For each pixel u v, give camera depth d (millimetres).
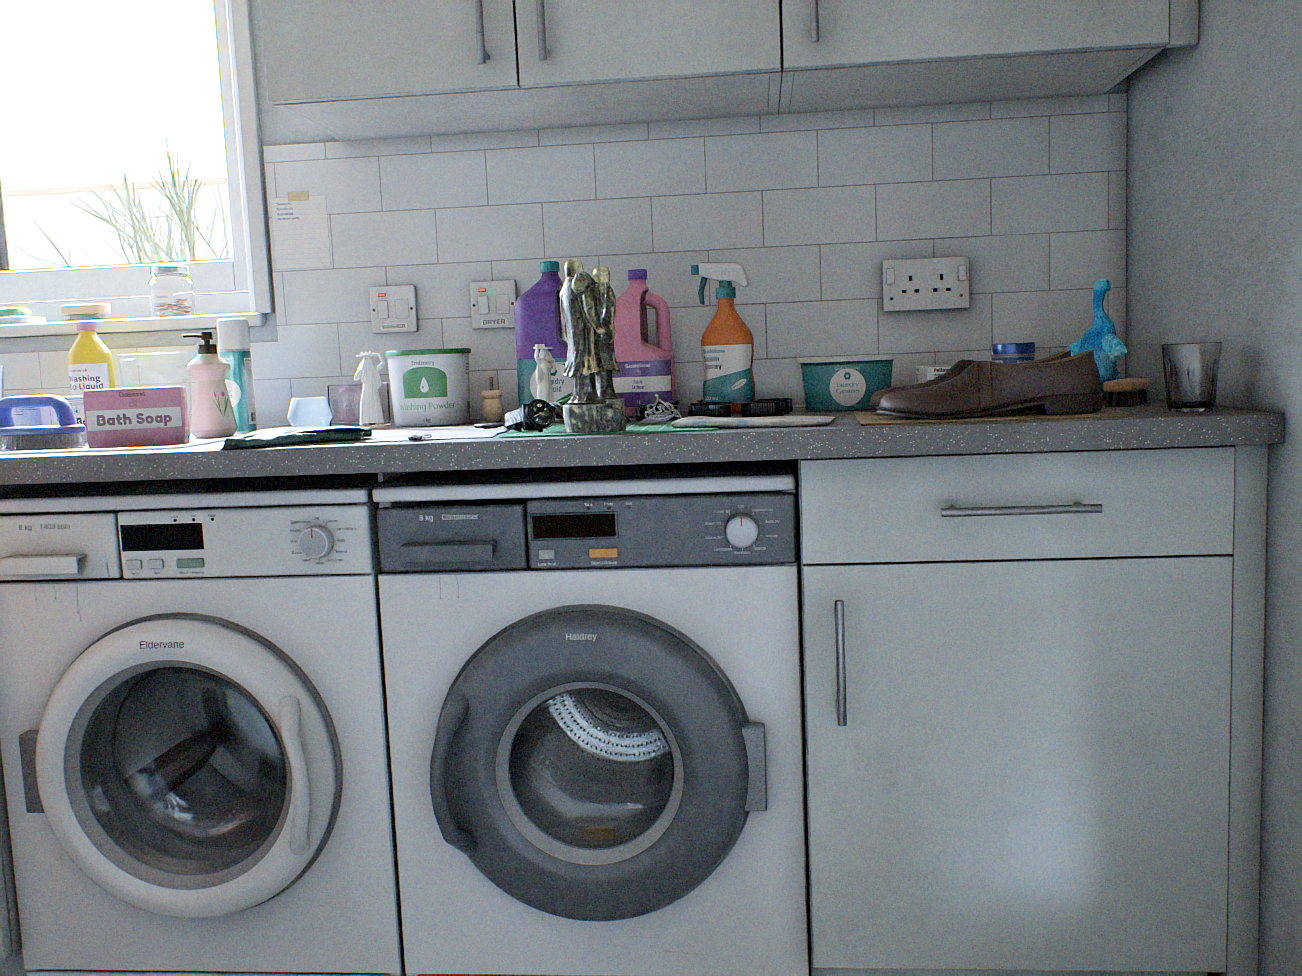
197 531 1622
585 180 2053
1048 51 1657
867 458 1497
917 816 1546
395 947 1673
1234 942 1529
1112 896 1534
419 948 1669
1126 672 1497
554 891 1590
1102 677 1501
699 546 1558
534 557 1581
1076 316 2001
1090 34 1645
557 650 1550
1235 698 1492
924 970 1638
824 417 1670
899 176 2002
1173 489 1465
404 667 1621
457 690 1580
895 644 1522
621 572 1576
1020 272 2001
